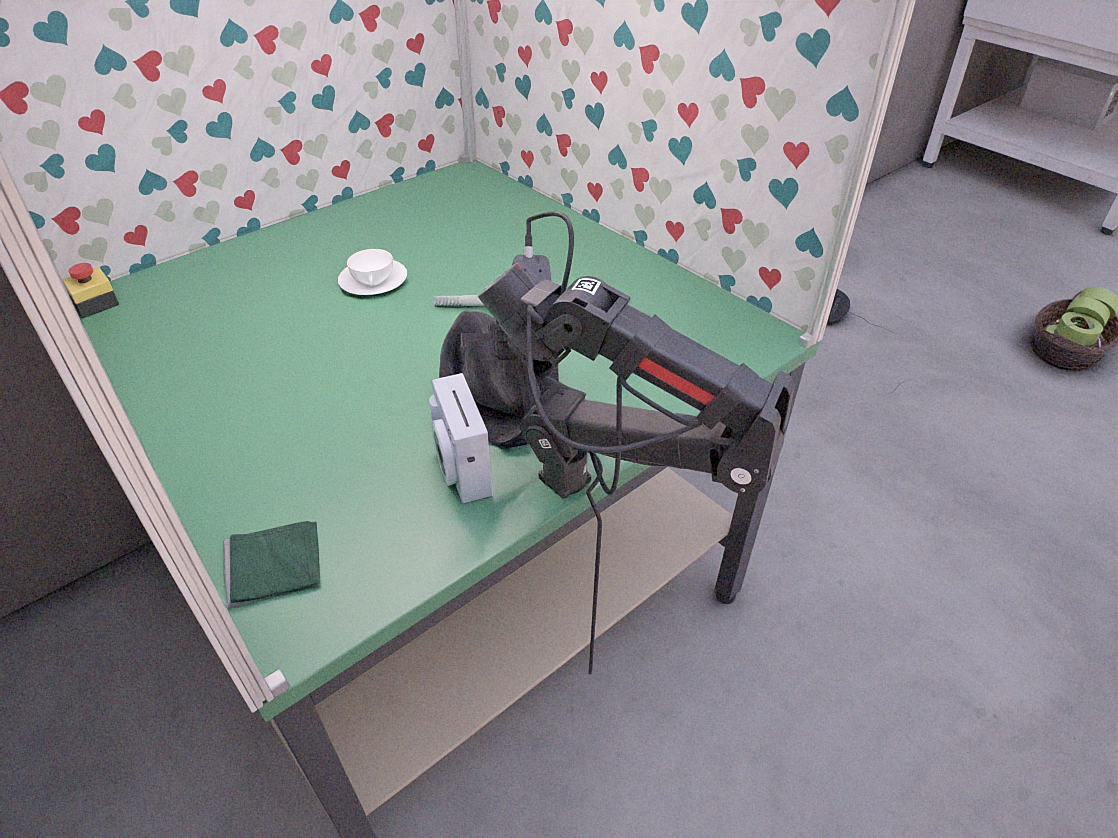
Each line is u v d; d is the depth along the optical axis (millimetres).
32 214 1286
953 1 3176
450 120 1766
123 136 1321
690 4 1183
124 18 1226
